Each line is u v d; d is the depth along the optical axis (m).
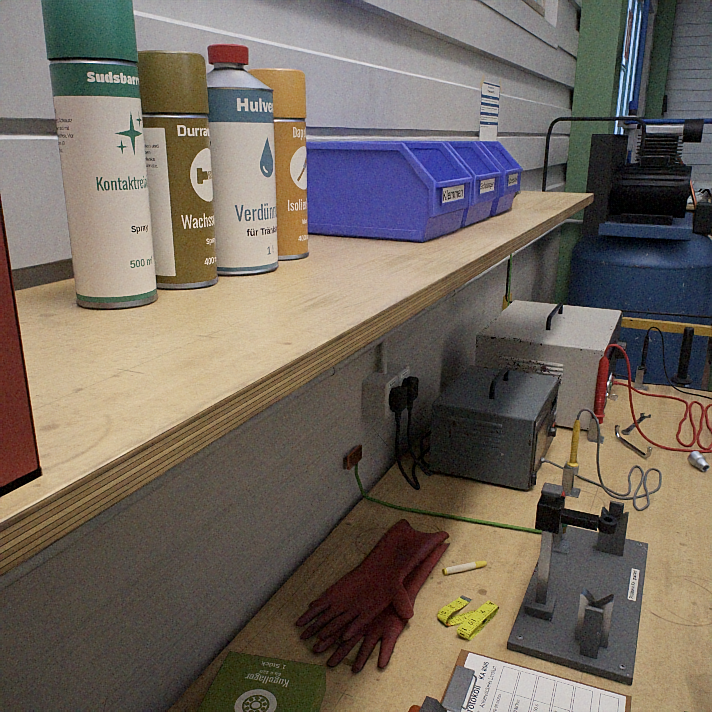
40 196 0.643
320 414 1.241
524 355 1.755
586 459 1.601
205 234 0.631
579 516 0.997
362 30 1.233
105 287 0.553
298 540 1.227
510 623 1.060
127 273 0.556
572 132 3.295
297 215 0.775
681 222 2.667
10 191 0.614
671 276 2.610
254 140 0.664
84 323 0.519
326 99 1.110
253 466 1.054
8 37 0.592
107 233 0.541
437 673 0.961
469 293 2.045
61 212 0.667
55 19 0.497
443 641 1.021
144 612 0.861
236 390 0.386
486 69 1.965
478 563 1.191
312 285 0.655
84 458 0.303
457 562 1.211
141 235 0.558
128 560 0.821
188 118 0.594
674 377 2.139
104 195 0.533
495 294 2.347
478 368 1.701
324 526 1.321
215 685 0.884
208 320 0.529
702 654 0.999
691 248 2.629
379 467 1.550
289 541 1.196
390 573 1.151
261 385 0.407
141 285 0.567
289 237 0.776
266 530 1.117
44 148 0.640
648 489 1.466
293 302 0.588
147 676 0.884
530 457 1.423
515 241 0.983
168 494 0.874
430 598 1.116
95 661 0.793
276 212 0.765
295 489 1.191
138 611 0.851
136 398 0.372
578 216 3.387
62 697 0.753
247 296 0.609
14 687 0.691
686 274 2.612
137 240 0.556
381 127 1.318
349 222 0.956
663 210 2.578
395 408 1.397
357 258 0.800
